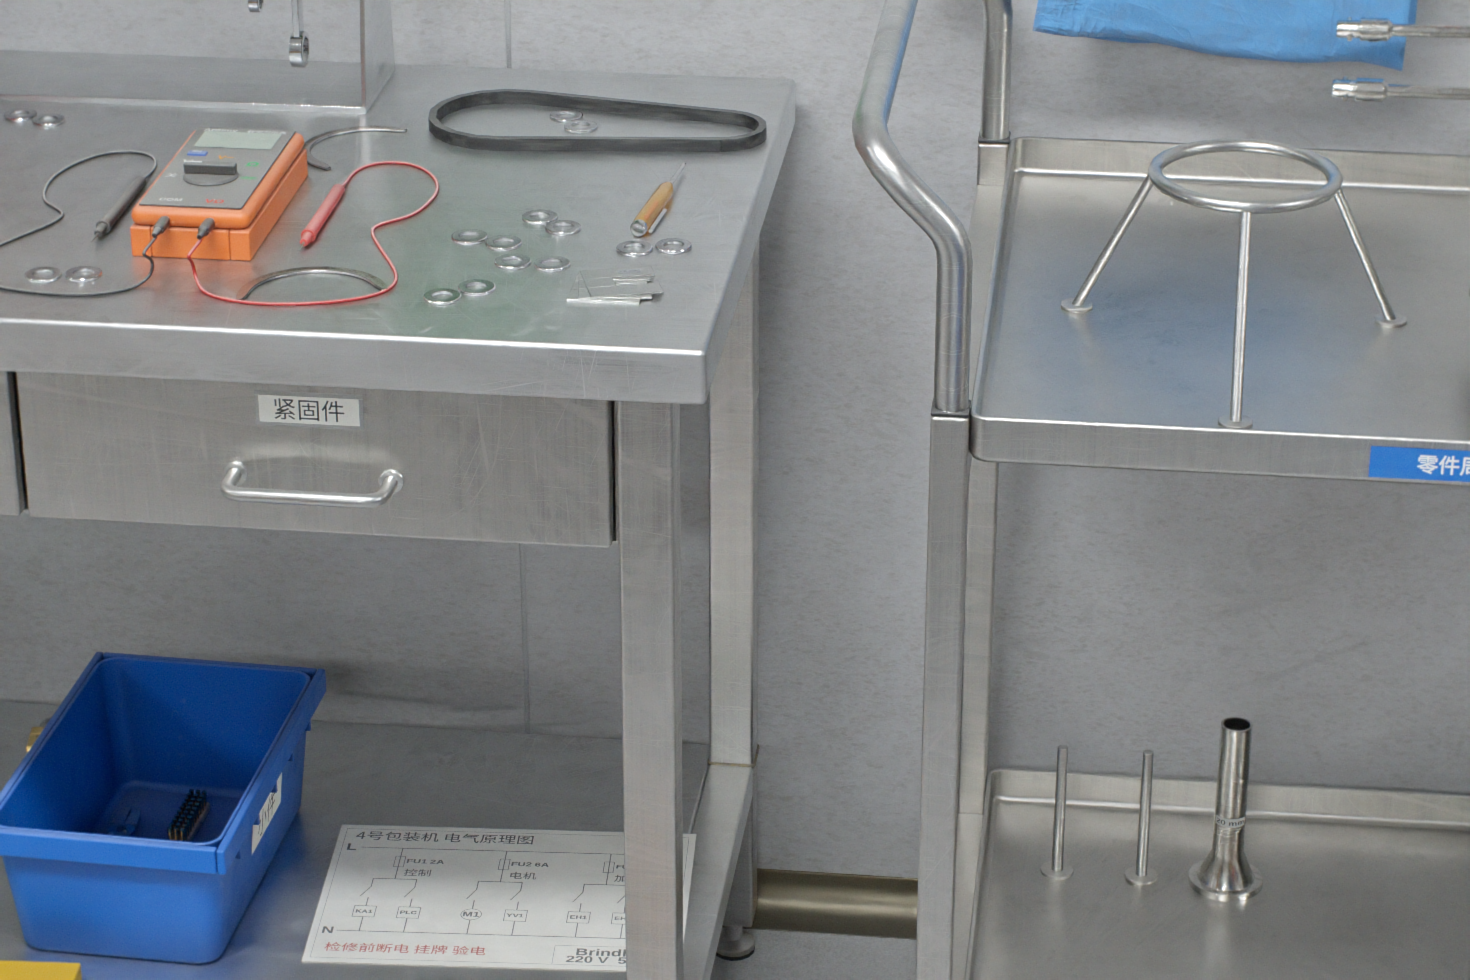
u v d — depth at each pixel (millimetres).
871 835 3145
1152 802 3021
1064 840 2975
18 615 3156
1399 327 2503
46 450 2433
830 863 3162
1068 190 2757
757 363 2887
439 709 3144
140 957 2737
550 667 3112
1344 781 3064
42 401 2417
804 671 3082
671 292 2401
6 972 2688
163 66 2829
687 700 3109
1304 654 3016
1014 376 2422
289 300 2389
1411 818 2996
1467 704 3018
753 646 2974
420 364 2337
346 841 2904
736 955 3106
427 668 3127
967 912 2879
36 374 2409
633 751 2473
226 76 2805
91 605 3142
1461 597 2976
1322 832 2986
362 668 3135
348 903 2816
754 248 2574
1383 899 2888
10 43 2921
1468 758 3040
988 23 2728
